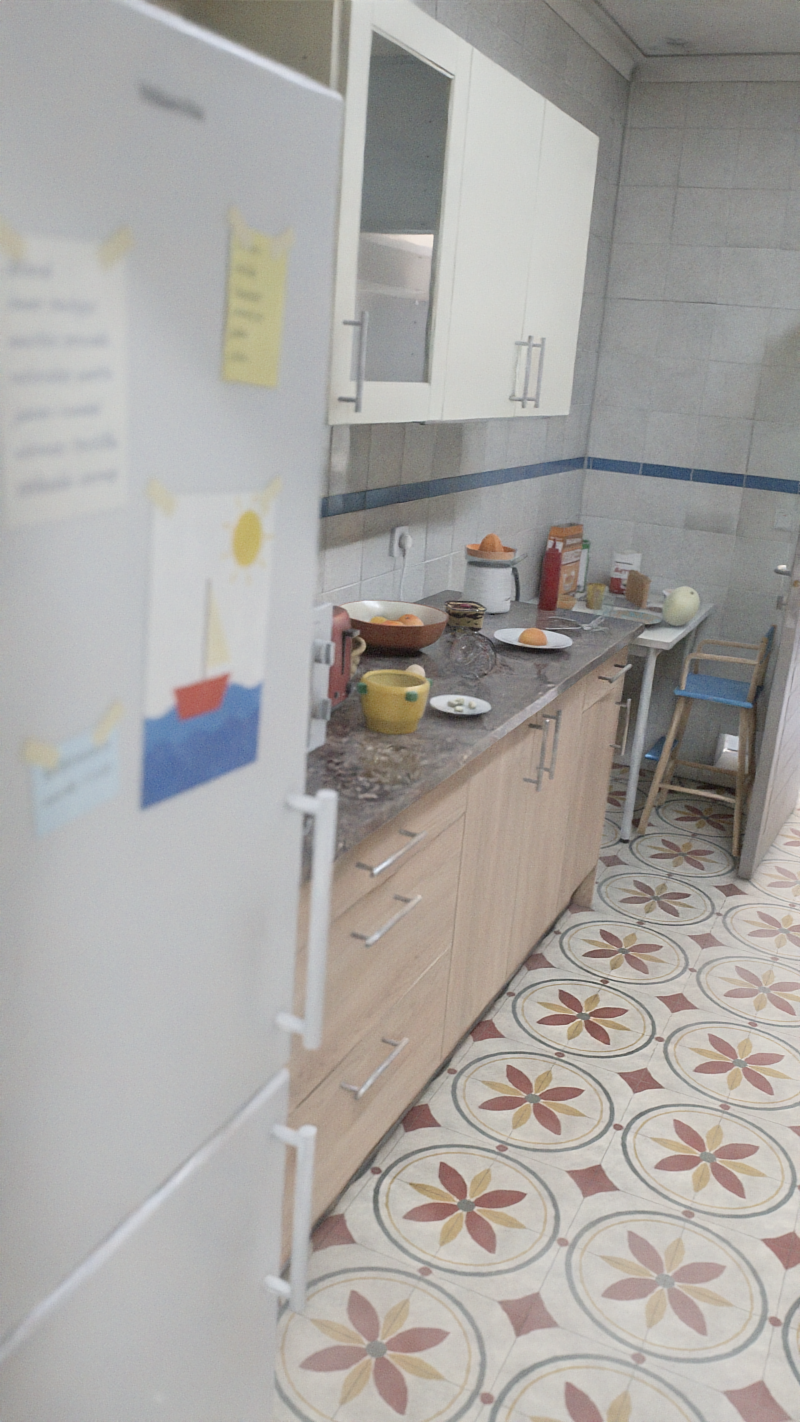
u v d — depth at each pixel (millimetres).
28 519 876
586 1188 2321
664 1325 1991
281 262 1120
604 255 4318
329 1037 1871
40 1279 1085
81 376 897
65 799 982
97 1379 1217
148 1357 1311
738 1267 2136
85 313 887
